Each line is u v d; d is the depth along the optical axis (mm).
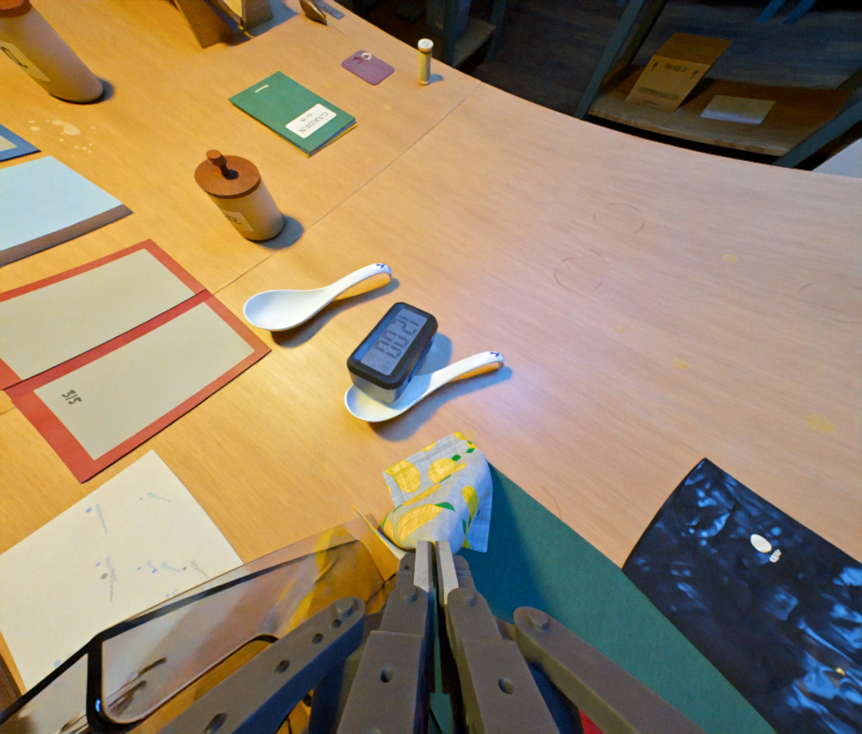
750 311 385
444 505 160
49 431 315
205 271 409
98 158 490
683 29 2445
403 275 413
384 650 57
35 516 288
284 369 347
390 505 285
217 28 629
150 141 515
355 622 71
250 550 271
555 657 64
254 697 56
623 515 286
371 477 295
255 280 405
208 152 360
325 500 287
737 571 271
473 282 408
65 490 296
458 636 67
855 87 1773
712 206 462
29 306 375
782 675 250
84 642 253
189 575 265
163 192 470
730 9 2486
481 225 457
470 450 294
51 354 350
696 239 437
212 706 56
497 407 329
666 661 249
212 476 297
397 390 279
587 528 280
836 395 341
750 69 2207
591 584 264
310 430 316
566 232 449
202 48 626
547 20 2610
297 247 433
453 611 75
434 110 582
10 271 398
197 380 337
